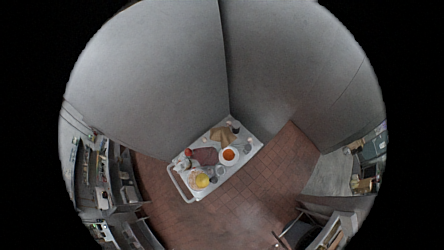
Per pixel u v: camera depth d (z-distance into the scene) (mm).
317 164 1180
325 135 1014
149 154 524
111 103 169
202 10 117
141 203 941
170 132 549
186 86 406
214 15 158
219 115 805
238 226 986
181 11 89
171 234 907
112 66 89
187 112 540
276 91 360
